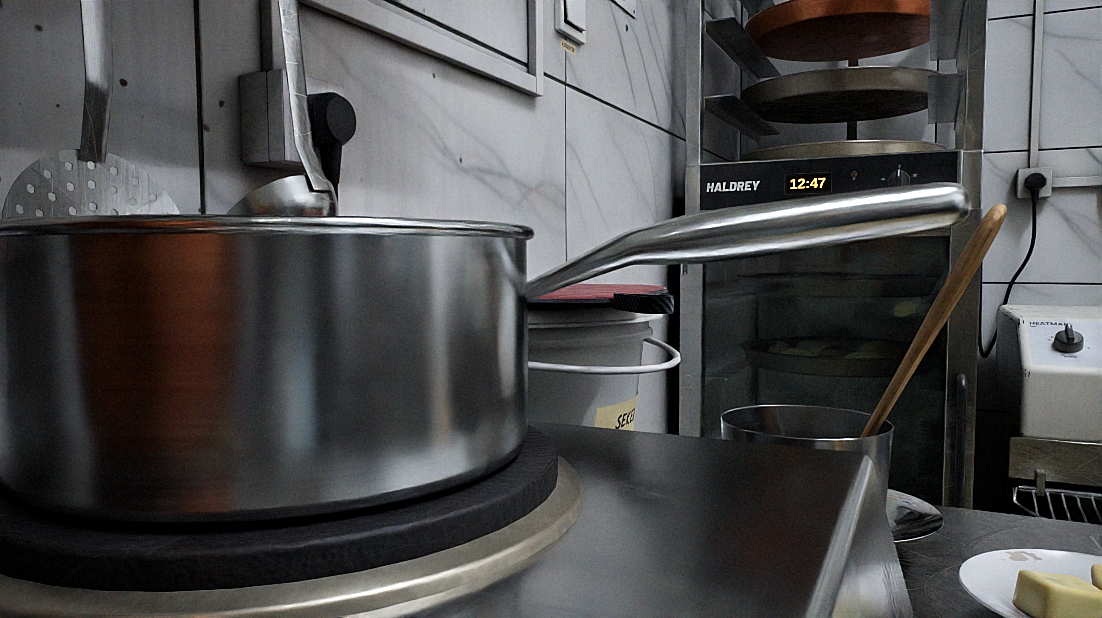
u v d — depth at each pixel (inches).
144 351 7.16
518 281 9.50
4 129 16.59
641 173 53.23
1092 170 67.48
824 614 7.03
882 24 58.69
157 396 7.15
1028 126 69.30
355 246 7.46
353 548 7.22
